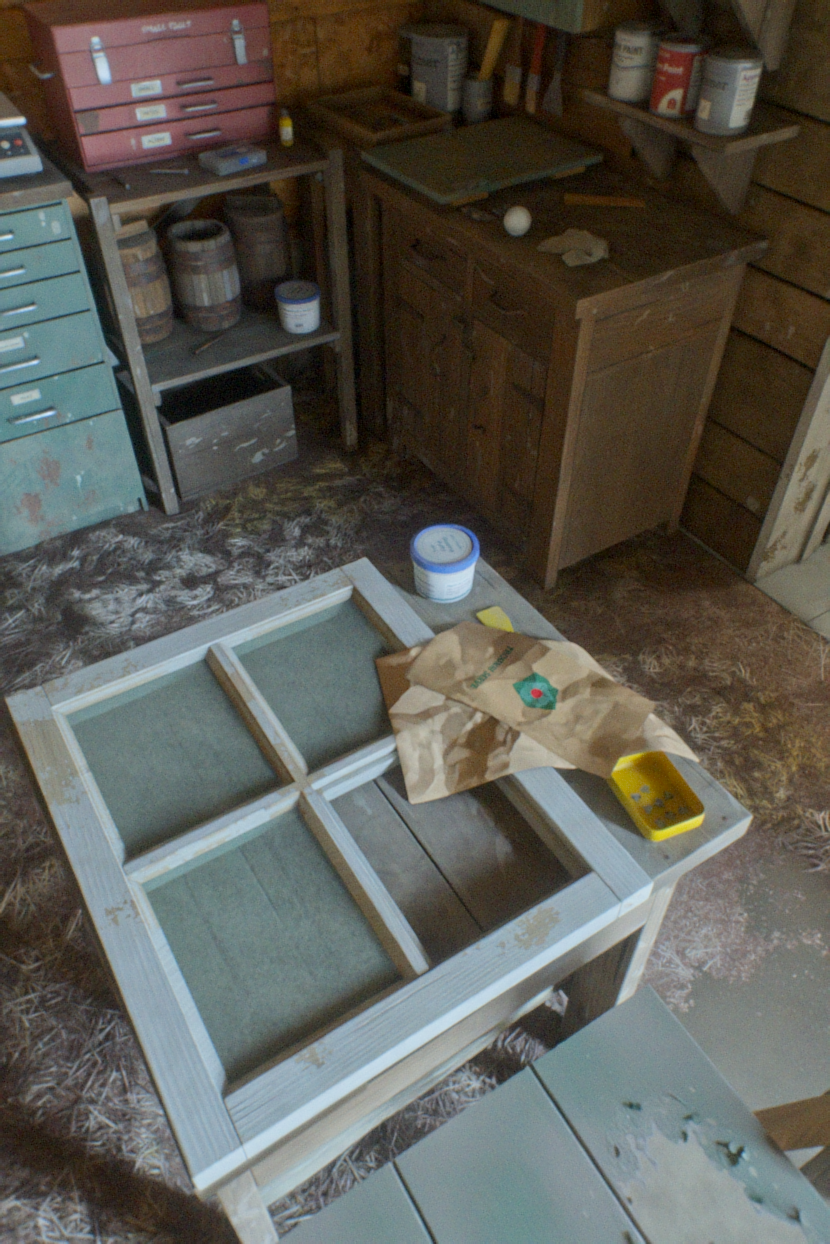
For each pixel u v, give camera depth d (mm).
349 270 3138
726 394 2345
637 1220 781
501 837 1053
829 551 2614
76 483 2540
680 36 1910
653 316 2057
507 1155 814
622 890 969
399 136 2476
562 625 2395
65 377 2344
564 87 2390
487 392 2354
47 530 2616
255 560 2572
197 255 2494
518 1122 832
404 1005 882
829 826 1972
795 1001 1707
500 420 2352
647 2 2059
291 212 2954
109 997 1703
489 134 2447
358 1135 1337
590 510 2377
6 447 2371
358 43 2756
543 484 2295
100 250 2175
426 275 2388
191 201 2694
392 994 890
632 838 1053
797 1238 773
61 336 2277
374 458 2924
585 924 942
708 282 2090
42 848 1923
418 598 1336
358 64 2792
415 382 2655
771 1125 1125
